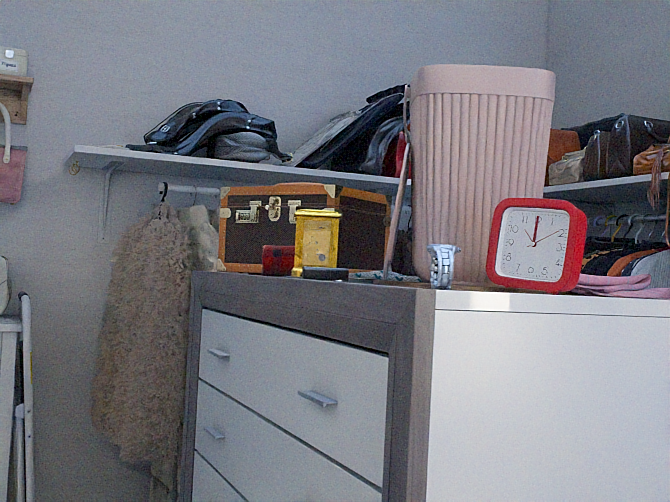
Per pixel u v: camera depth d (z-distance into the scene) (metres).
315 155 2.842
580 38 3.309
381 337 0.985
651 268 2.339
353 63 3.153
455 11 3.333
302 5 3.071
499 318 0.942
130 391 2.470
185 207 2.676
